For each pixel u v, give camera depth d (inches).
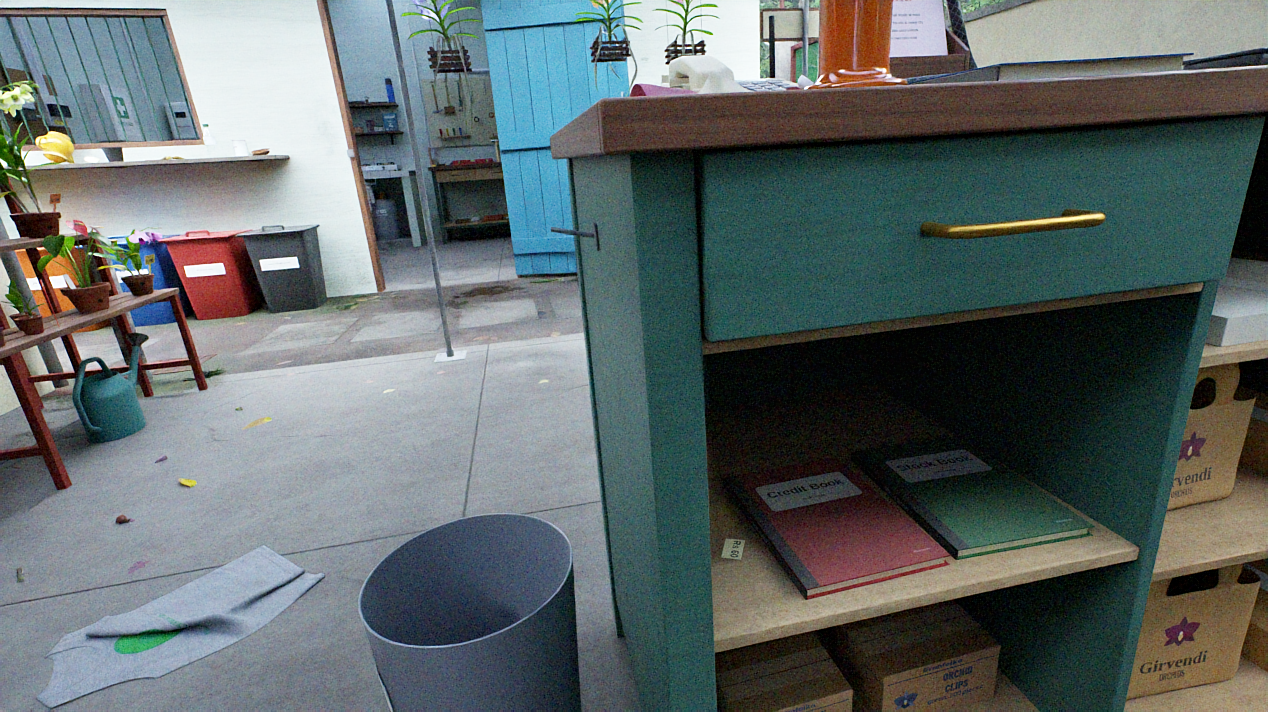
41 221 88.83
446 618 37.01
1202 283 22.20
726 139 15.78
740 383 42.70
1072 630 30.01
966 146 17.79
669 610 20.78
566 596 30.85
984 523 27.25
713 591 24.84
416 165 104.31
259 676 44.29
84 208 160.23
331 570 55.48
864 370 44.63
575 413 86.47
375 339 130.77
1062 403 28.81
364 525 62.21
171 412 96.38
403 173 272.36
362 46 273.03
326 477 72.55
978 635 33.47
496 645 27.58
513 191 180.10
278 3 156.37
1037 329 29.69
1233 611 32.67
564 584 30.46
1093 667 29.12
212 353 128.09
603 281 27.24
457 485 68.92
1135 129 18.85
